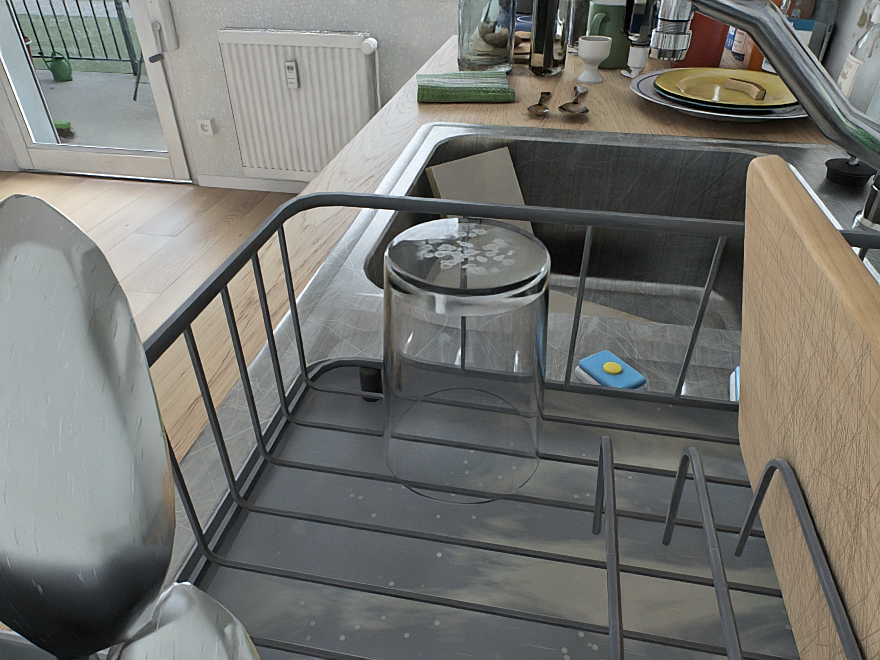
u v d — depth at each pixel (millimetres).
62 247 66
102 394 65
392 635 233
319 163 2652
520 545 266
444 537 242
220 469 301
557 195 751
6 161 3109
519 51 1079
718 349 382
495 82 913
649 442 317
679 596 247
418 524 275
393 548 265
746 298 235
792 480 182
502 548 238
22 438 64
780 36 451
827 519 159
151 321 2022
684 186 718
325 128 2562
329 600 245
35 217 67
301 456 308
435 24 2380
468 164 673
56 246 66
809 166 644
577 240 776
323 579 227
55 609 71
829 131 483
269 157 2680
